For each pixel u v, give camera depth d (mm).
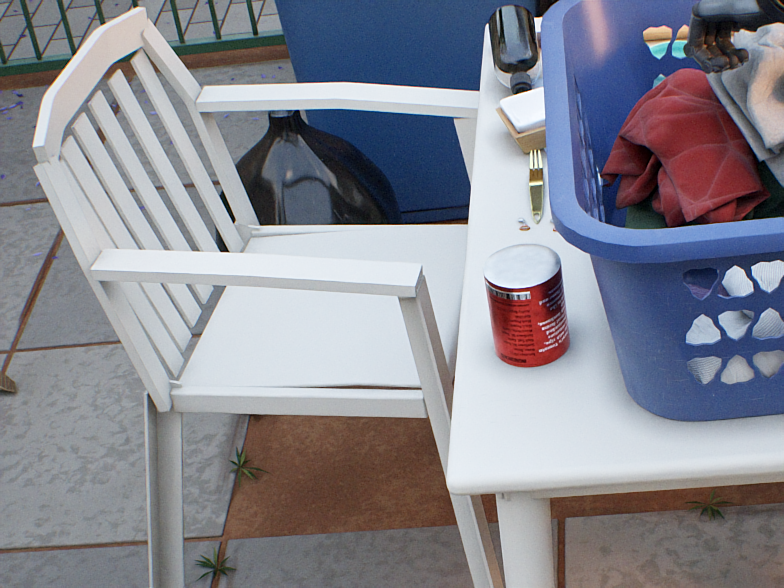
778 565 2624
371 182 3121
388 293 2216
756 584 2597
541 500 1850
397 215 3165
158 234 3635
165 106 2602
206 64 4279
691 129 1914
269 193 3041
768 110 1835
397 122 3363
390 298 2558
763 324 1726
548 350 1893
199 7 4565
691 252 1586
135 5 4179
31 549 2869
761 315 1727
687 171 1906
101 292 2317
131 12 2524
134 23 2522
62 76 2346
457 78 3295
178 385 2456
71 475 3011
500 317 1873
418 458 2939
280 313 2582
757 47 1842
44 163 2238
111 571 2796
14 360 3322
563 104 1816
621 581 2638
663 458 1754
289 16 3210
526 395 1864
